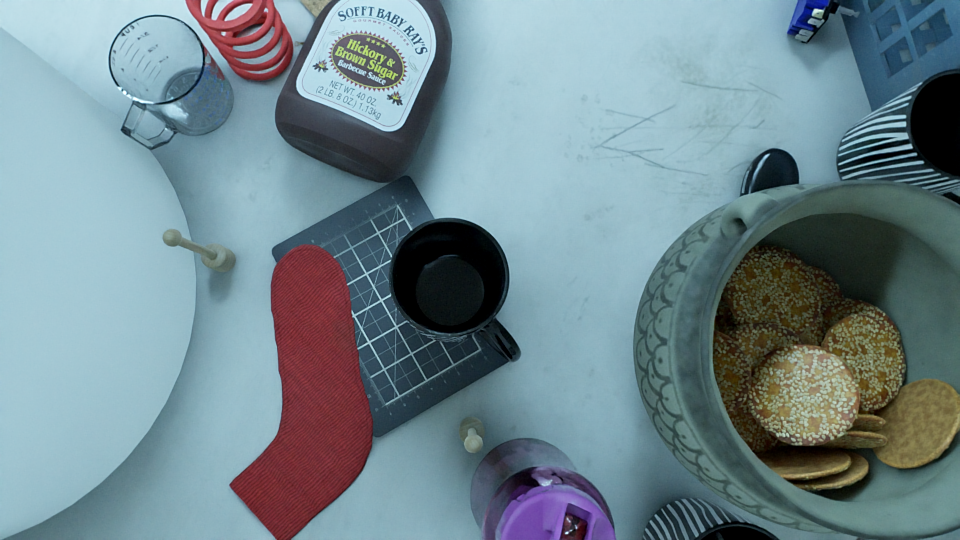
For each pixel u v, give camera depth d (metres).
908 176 0.517
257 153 0.586
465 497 0.558
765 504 0.405
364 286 0.573
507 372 0.571
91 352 0.413
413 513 0.555
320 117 0.516
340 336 0.564
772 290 0.484
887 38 0.571
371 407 0.561
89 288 0.398
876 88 0.596
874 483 0.464
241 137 0.587
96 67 0.590
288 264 0.570
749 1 0.617
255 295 0.572
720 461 0.405
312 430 0.557
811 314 0.479
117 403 0.469
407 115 0.533
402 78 0.532
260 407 0.561
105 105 0.587
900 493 0.442
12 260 0.329
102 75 0.590
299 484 0.552
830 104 0.608
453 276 0.569
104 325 0.420
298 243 0.575
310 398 0.560
